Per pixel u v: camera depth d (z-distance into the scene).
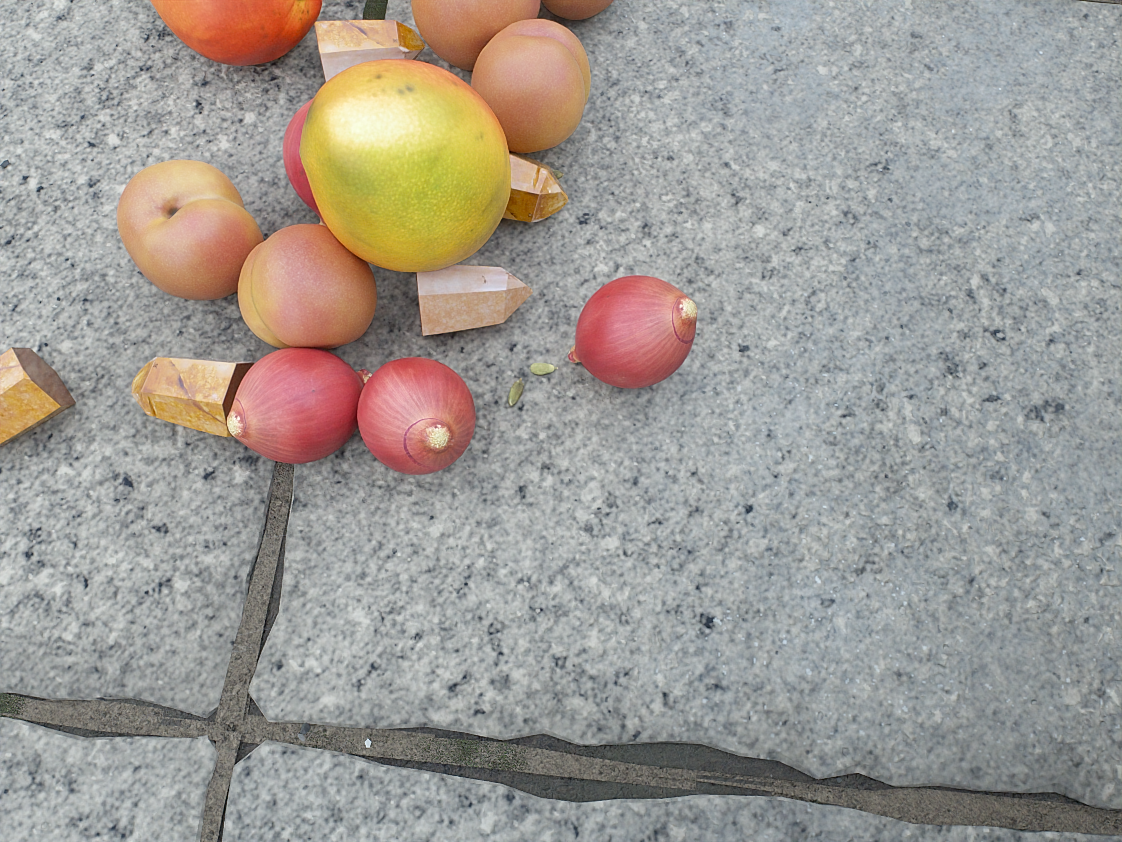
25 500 0.535
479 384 0.563
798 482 0.547
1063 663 0.515
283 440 0.487
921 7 0.661
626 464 0.548
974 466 0.551
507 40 0.544
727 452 0.552
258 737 0.499
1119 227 0.606
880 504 0.543
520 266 0.589
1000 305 0.586
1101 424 0.561
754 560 0.531
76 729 0.500
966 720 0.505
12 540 0.528
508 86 0.538
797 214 0.605
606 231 0.599
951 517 0.541
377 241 0.468
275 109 0.624
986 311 0.584
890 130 0.627
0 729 0.496
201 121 0.620
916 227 0.603
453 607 0.520
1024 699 0.509
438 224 0.463
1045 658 0.516
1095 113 0.634
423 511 0.537
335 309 0.494
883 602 0.525
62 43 0.638
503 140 0.486
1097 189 0.615
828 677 0.511
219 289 0.537
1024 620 0.523
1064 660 0.516
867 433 0.557
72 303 0.576
